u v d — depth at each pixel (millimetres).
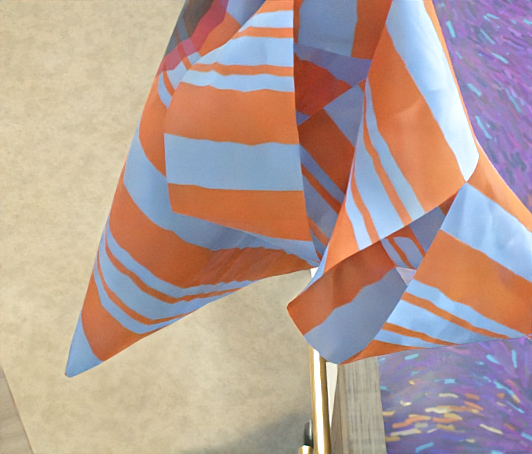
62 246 2009
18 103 2157
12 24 2250
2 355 1906
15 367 1896
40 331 1928
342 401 902
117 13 2267
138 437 1840
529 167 985
